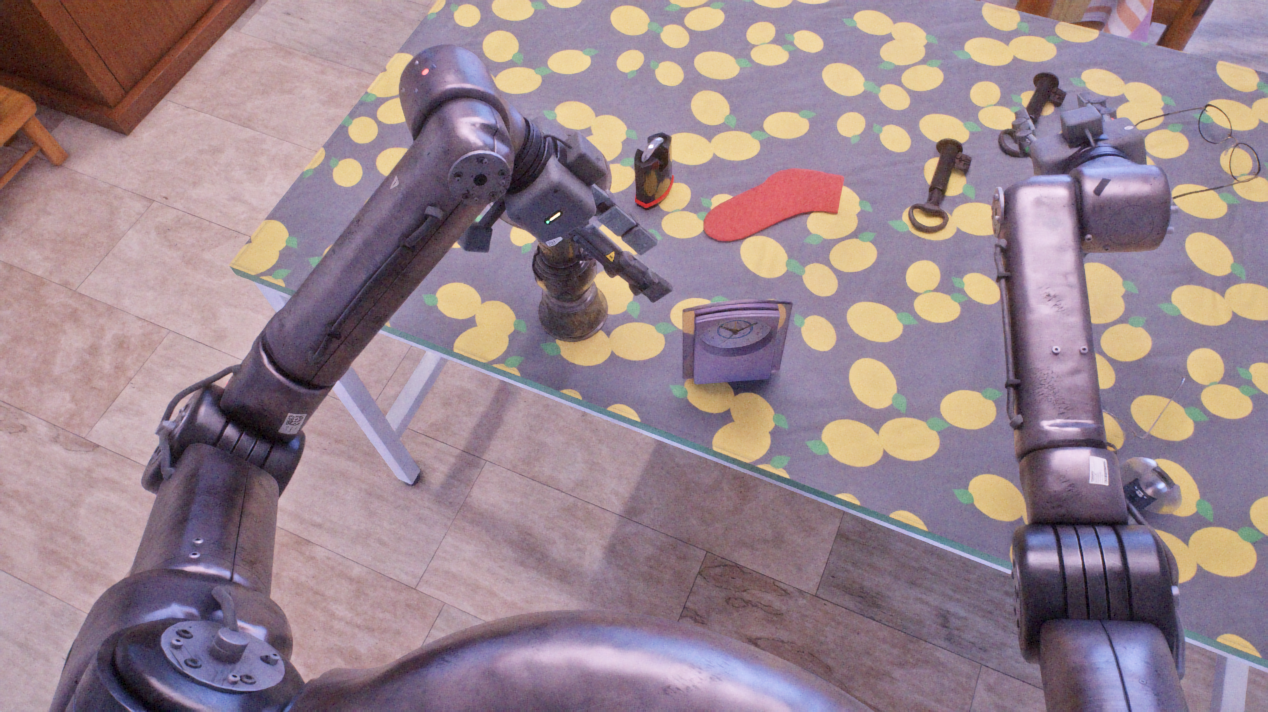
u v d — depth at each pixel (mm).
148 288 2193
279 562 1849
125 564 1855
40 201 2337
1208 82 1343
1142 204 770
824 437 1076
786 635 1752
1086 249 805
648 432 1136
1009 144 1293
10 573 1851
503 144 672
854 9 1439
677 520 1872
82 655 449
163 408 2030
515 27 1438
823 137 1308
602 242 827
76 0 2207
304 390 738
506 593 1806
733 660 385
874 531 1850
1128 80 1349
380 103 1363
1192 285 1168
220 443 732
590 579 1815
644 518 1876
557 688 368
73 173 2381
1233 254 1190
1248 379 1099
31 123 2278
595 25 1436
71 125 2467
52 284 2206
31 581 1842
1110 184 779
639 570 1822
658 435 1104
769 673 384
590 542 1853
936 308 1160
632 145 1310
